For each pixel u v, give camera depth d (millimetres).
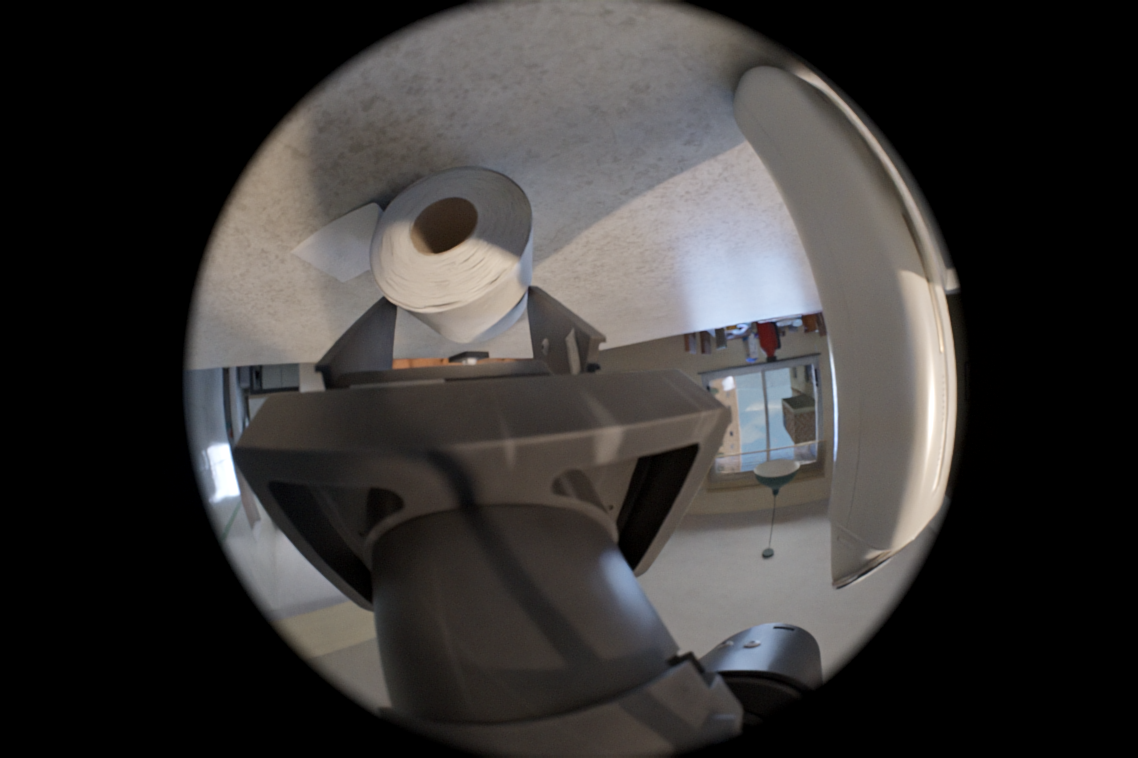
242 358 166
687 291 334
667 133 81
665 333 680
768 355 1334
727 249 207
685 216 155
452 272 86
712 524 2290
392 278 83
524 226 92
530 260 113
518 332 444
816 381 1964
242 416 1670
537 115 69
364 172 67
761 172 98
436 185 86
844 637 389
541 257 199
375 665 625
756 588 1206
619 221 160
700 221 161
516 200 92
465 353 516
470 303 91
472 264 87
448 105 53
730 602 1181
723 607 1161
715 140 81
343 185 67
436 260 85
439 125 61
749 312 507
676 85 52
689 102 61
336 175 59
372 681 479
